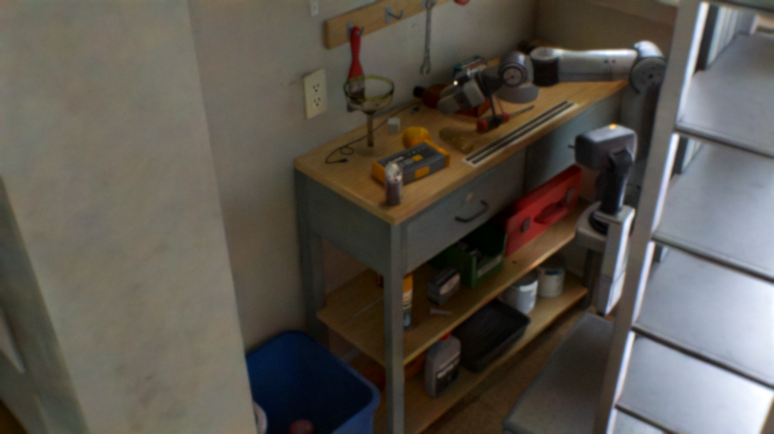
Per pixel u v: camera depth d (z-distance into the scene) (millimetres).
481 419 2464
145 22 610
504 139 2034
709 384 2044
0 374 1051
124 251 684
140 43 614
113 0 585
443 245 1974
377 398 2015
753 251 1644
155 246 706
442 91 2021
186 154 689
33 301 665
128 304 711
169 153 676
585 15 2398
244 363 857
